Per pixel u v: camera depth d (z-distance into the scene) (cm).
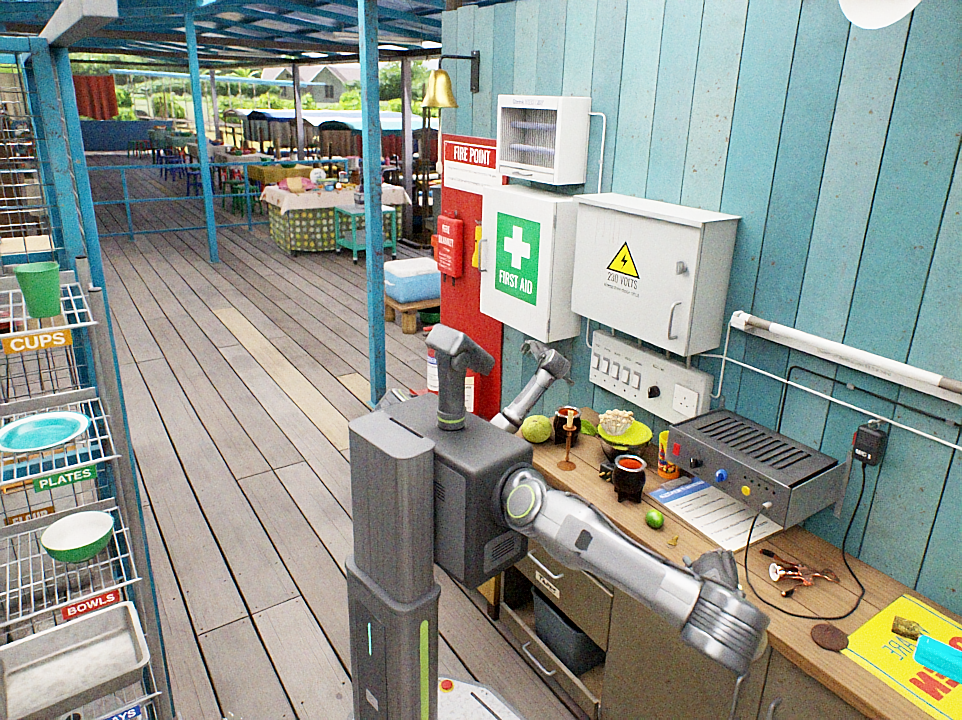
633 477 185.6
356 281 719.7
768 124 170.4
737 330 188.2
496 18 255.7
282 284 700.8
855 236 156.8
